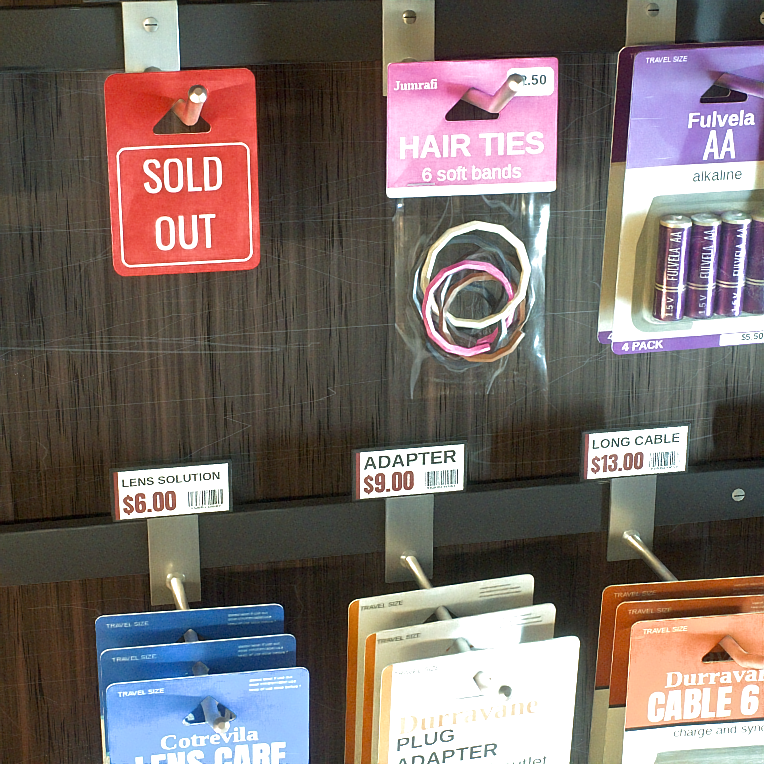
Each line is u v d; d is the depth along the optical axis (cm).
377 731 86.1
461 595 88.6
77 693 96.3
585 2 88.4
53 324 90.0
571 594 101.2
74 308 90.0
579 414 97.9
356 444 95.6
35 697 95.8
